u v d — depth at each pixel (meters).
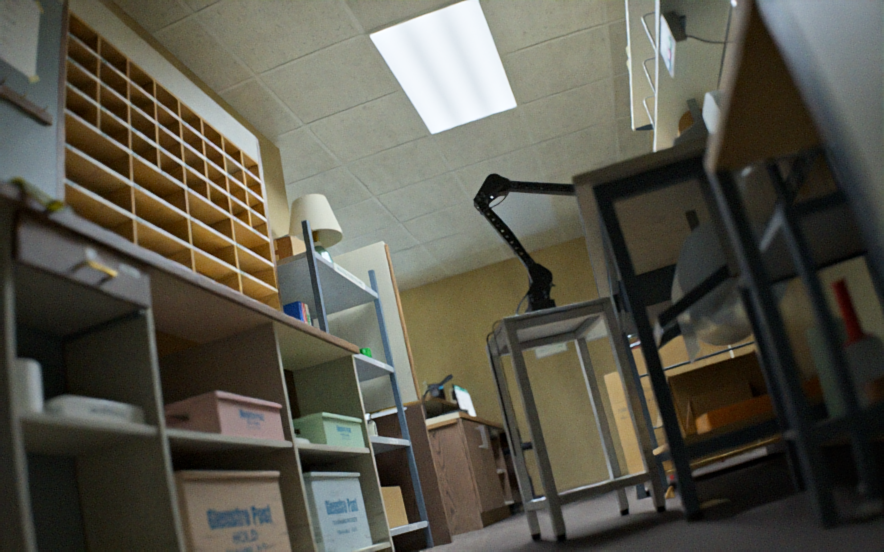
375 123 4.338
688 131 1.787
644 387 3.385
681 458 1.629
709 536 1.251
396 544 3.620
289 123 4.109
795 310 2.759
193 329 2.153
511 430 2.506
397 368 3.839
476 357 7.221
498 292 7.318
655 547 1.332
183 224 2.452
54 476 1.476
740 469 3.122
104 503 1.517
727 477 2.843
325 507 2.293
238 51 3.372
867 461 0.981
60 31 1.927
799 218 1.111
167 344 2.362
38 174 1.706
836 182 1.691
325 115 4.124
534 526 2.405
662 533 1.539
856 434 0.995
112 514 1.505
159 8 2.929
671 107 2.676
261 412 2.038
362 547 2.502
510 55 3.952
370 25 3.436
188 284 1.803
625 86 4.547
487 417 7.050
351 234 5.883
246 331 2.282
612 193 1.828
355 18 3.354
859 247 1.498
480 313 7.316
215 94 3.627
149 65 2.439
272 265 3.066
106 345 1.611
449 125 4.556
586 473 6.672
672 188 1.983
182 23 3.067
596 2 3.620
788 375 1.002
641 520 2.038
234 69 3.500
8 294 1.166
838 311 2.224
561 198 6.155
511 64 4.042
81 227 1.390
